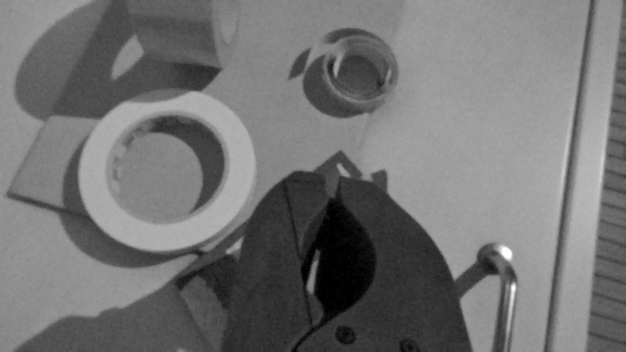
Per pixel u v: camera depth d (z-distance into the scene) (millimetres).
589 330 1208
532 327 320
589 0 409
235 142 322
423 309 125
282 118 349
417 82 373
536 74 382
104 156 313
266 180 334
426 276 135
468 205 344
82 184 306
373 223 154
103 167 310
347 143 346
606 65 389
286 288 122
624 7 1533
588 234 343
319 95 357
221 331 291
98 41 360
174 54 302
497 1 402
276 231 140
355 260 158
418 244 148
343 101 345
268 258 129
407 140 357
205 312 296
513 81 379
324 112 353
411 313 123
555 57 388
